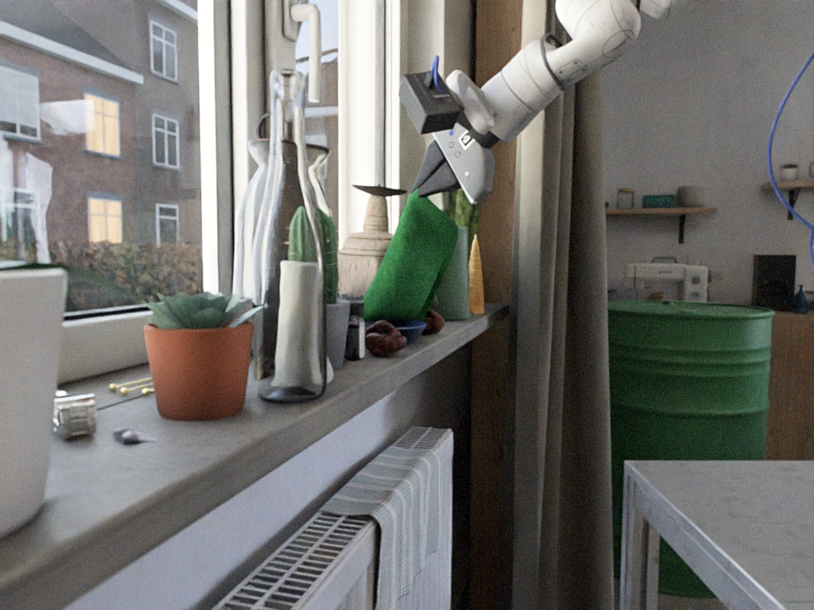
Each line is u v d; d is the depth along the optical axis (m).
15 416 0.271
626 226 3.514
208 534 0.652
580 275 1.483
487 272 1.837
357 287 0.948
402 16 1.455
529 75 0.764
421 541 0.979
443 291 1.144
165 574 0.588
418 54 1.543
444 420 1.643
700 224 3.409
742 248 3.360
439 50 1.527
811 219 3.261
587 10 0.716
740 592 0.621
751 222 3.340
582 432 1.510
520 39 1.763
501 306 1.479
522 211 1.329
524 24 1.332
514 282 1.461
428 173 0.891
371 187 0.947
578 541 1.550
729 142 3.341
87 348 0.617
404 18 1.470
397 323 0.922
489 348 1.852
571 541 1.564
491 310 1.376
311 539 0.758
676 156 3.417
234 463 0.396
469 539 2.018
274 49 0.909
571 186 1.493
